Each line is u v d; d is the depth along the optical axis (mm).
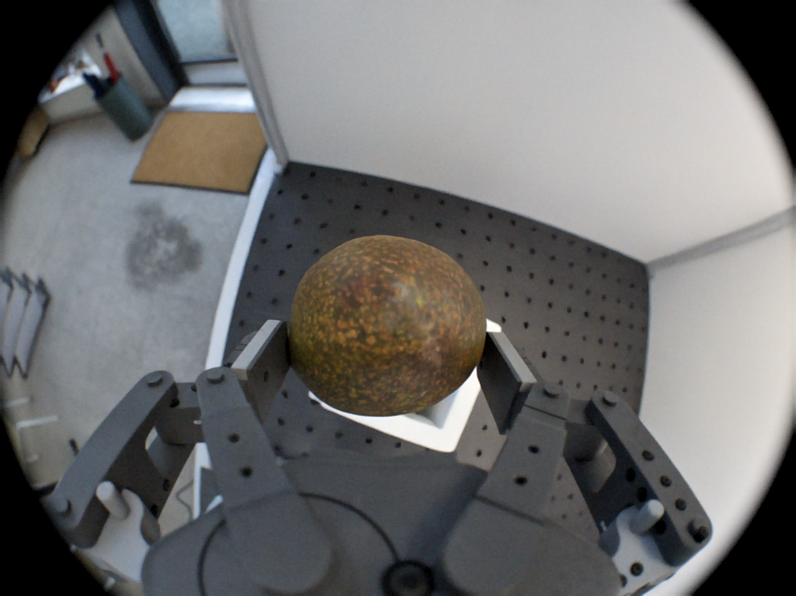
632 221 510
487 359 114
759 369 287
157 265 1294
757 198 260
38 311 1065
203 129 1426
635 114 274
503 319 588
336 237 560
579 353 593
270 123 428
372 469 55
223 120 1450
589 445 74
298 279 540
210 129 1431
